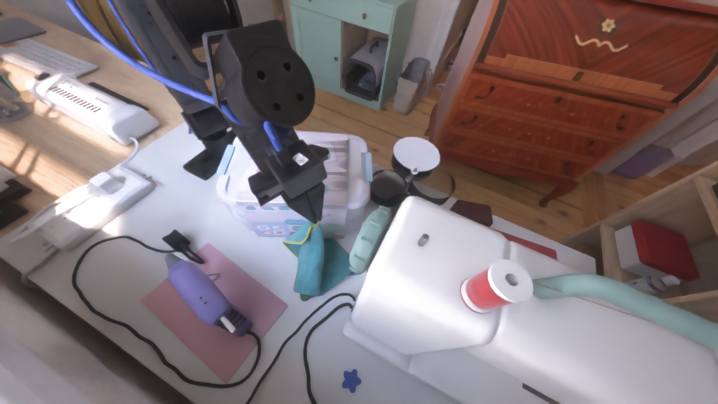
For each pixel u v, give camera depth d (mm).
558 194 1477
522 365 180
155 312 407
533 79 1012
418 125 1973
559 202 1637
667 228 928
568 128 1150
